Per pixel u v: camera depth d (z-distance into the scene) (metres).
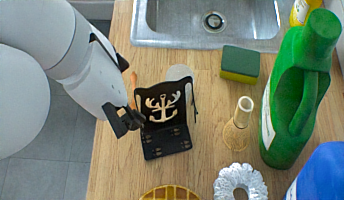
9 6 0.297
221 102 0.787
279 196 0.685
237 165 0.688
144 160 0.721
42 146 1.751
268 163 0.701
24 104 0.273
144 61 0.840
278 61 0.623
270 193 0.688
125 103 0.478
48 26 0.340
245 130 0.696
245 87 0.806
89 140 1.768
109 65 0.460
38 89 0.286
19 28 0.316
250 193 0.666
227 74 0.802
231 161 0.720
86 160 1.717
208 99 0.791
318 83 0.579
